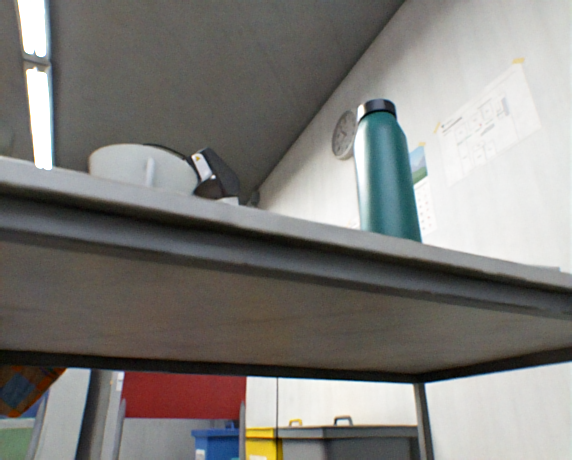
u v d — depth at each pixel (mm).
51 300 520
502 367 964
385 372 1166
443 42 1906
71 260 400
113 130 3213
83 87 2810
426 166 1855
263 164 3620
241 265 344
